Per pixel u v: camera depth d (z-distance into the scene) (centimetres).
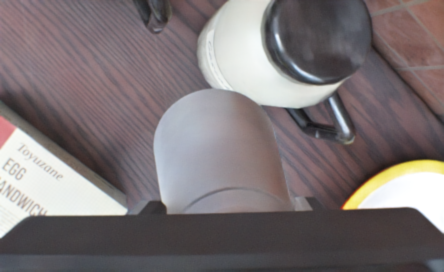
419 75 47.3
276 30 27.1
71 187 37.3
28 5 40.2
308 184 48.6
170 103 44.3
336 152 49.1
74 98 42.0
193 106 21.7
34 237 9.2
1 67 40.1
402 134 51.0
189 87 44.6
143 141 43.9
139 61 43.2
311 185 48.7
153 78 43.7
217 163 17.4
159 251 8.6
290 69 27.7
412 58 45.4
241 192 16.2
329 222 9.8
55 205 37.1
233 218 10.2
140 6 38.2
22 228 9.7
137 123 43.6
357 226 9.6
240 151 18.2
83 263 8.3
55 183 37.0
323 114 48.4
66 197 37.3
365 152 50.0
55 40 41.1
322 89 31.2
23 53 40.5
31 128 39.9
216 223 9.9
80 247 8.8
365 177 50.3
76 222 10.0
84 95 42.2
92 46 42.0
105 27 42.1
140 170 44.1
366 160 50.1
